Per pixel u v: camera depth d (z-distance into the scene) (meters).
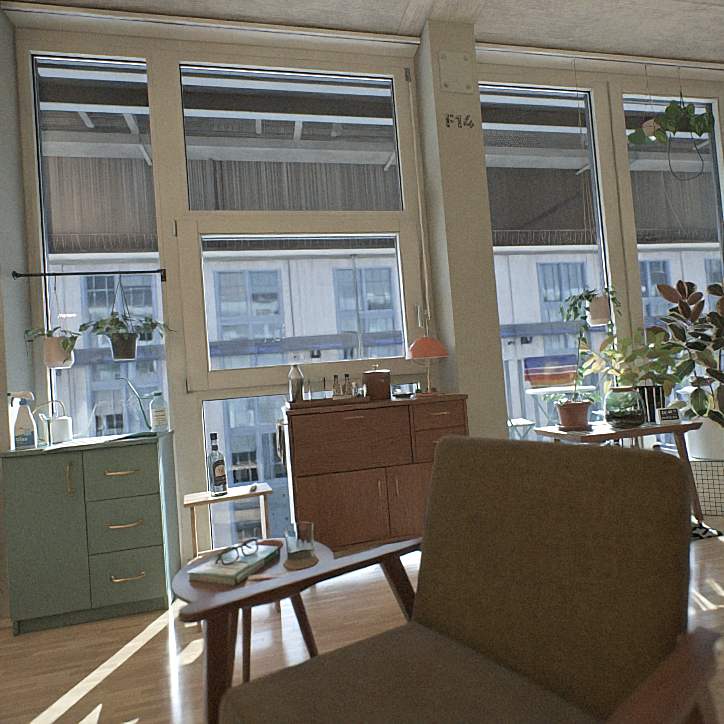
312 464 2.261
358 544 2.294
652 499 0.797
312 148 4.318
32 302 2.429
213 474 2.156
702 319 3.088
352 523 2.290
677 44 3.088
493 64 3.076
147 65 2.605
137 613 2.130
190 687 1.571
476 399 2.651
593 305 2.980
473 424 2.640
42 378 2.421
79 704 1.528
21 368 2.289
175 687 1.577
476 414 2.647
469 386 2.646
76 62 2.594
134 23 2.507
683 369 3.034
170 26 2.547
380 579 2.289
